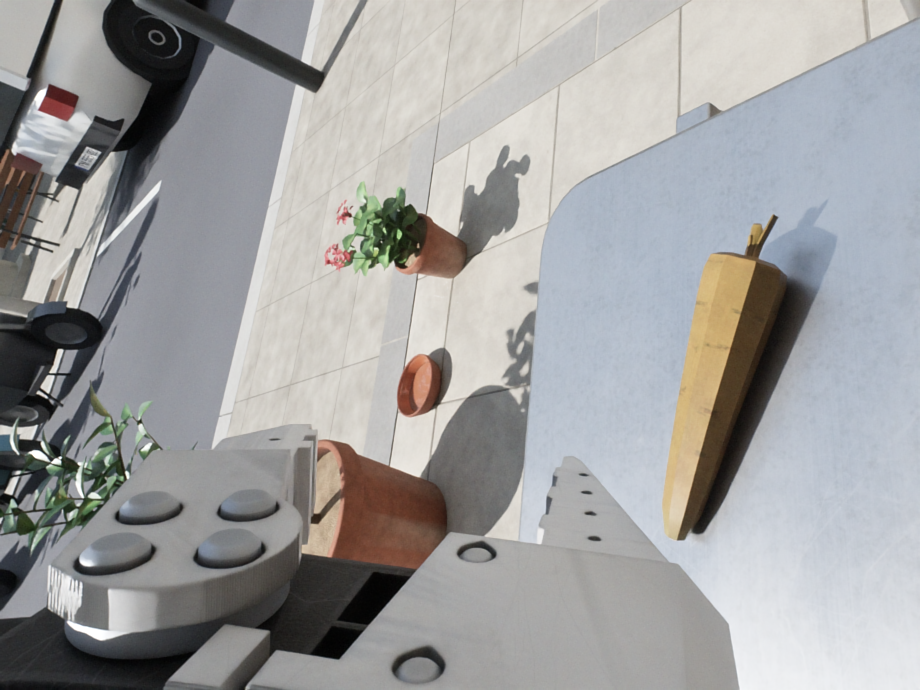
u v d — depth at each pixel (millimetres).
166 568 69
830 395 285
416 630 68
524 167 1971
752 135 354
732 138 363
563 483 129
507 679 62
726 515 304
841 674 254
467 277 2026
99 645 68
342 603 79
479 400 1812
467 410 1838
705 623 77
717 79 1517
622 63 1777
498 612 72
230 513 80
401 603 72
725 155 363
